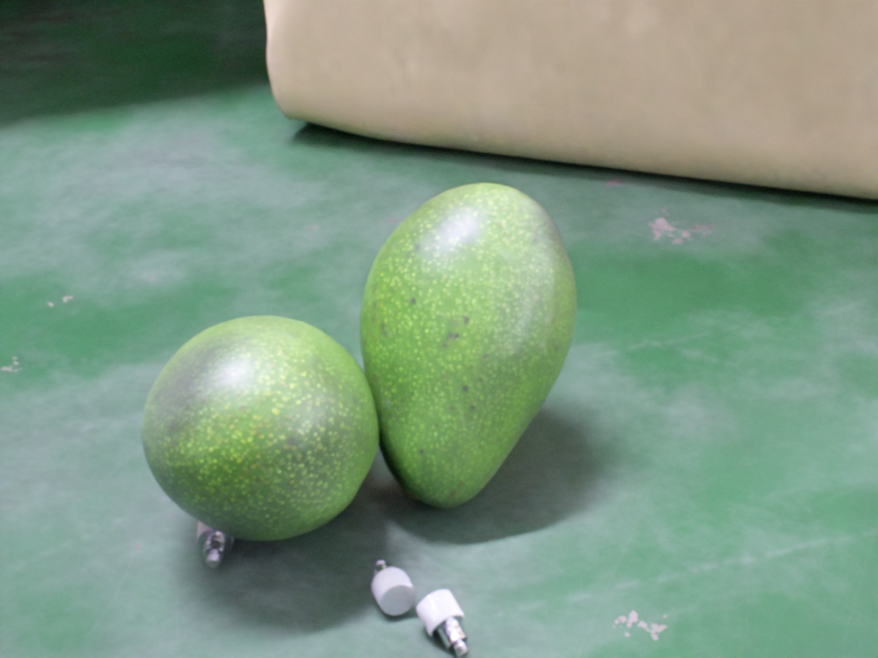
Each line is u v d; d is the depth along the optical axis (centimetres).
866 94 58.1
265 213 61.6
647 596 41.9
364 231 60.2
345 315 54.7
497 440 43.3
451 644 39.8
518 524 44.6
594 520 44.7
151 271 57.6
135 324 54.4
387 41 63.0
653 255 58.2
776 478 46.4
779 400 49.9
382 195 62.8
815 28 57.2
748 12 57.5
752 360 51.9
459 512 45.1
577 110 62.0
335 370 40.8
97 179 64.3
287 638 40.7
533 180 63.8
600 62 60.5
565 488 46.0
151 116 69.8
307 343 40.8
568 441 48.1
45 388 51.0
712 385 50.7
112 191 63.3
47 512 45.4
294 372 39.6
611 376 51.2
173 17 80.5
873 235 59.3
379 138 66.6
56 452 47.9
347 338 53.4
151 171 64.9
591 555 43.4
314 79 65.0
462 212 43.1
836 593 42.0
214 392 38.9
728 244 58.9
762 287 56.1
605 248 58.7
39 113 70.1
